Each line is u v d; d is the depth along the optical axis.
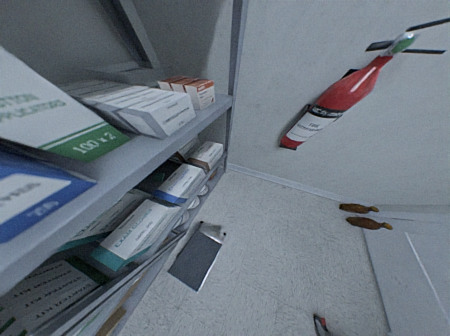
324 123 0.333
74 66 0.258
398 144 0.391
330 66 0.274
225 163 0.961
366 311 0.609
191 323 0.570
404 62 0.233
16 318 0.206
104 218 0.334
